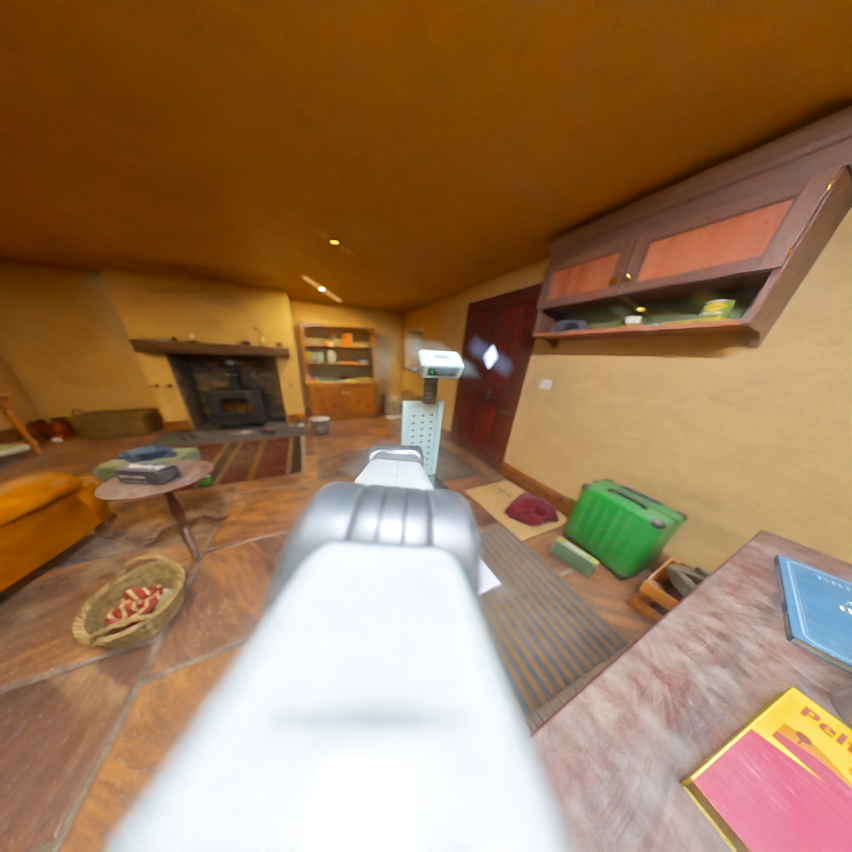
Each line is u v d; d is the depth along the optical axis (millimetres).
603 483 1317
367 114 687
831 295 755
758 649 380
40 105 709
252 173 944
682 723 297
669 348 1105
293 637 61
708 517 1058
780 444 871
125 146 843
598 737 282
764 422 896
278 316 2874
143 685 749
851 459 758
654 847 219
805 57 517
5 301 2279
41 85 652
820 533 821
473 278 2056
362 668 56
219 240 1560
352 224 1283
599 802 240
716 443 1010
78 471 1936
